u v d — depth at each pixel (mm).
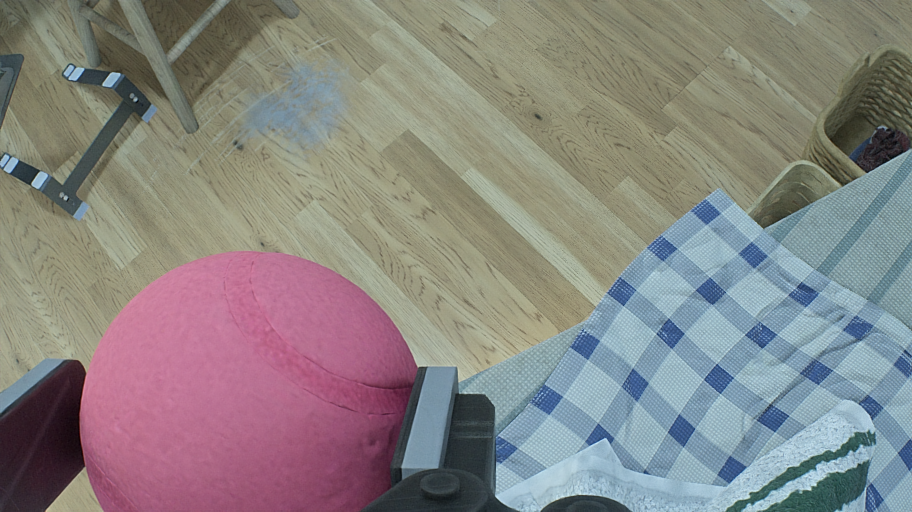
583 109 1382
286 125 1419
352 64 1454
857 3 1425
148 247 1357
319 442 122
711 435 332
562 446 335
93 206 1397
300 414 121
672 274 358
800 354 340
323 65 1459
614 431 336
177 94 1348
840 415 308
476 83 1418
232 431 118
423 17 1479
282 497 119
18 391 130
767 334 345
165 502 118
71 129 1464
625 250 1284
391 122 1403
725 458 328
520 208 1325
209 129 1432
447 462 113
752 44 1405
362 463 127
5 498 118
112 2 1572
